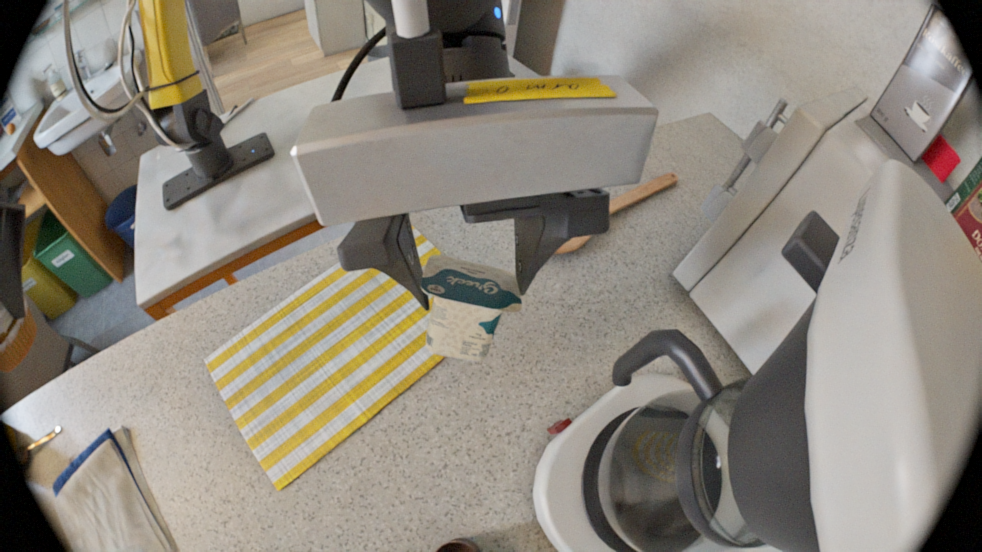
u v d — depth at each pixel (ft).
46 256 2.732
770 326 1.009
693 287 1.284
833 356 0.193
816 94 1.570
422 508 0.864
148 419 0.832
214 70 7.614
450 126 0.256
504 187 0.306
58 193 2.624
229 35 8.980
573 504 0.798
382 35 0.566
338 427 0.955
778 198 0.851
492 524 0.858
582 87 0.293
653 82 2.630
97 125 2.490
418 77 0.250
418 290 0.709
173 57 0.989
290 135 1.760
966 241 0.245
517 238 0.790
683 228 1.567
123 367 0.901
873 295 0.173
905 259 0.173
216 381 0.959
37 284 2.772
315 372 1.037
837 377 0.179
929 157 0.799
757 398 0.389
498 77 0.494
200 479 0.780
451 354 0.773
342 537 0.783
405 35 0.226
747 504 0.352
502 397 1.074
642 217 1.571
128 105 0.882
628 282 1.362
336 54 8.093
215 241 1.338
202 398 0.923
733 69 1.999
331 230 4.986
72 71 0.497
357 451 0.930
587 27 2.905
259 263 4.543
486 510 0.880
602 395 1.104
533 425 1.033
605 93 0.285
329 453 0.913
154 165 1.564
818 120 0.674
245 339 1.057
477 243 1.389
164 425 0.839
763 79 1.845
